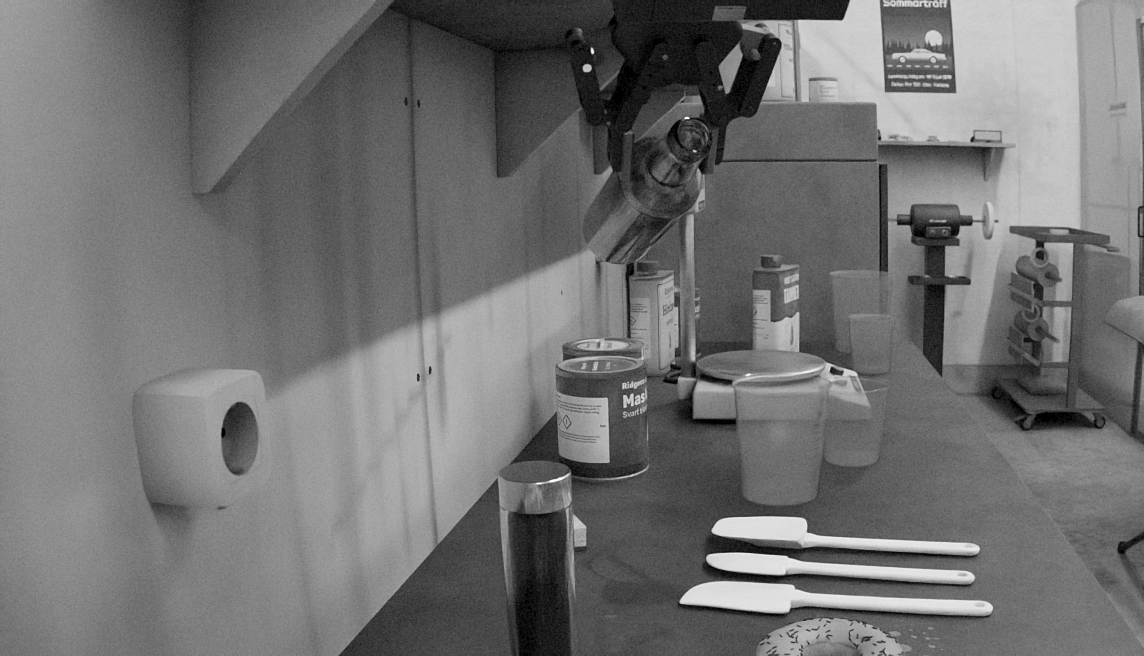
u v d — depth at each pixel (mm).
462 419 982
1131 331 2673
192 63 481
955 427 1238
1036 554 795
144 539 445
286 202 607
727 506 985
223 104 482
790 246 2010
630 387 1071
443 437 923
